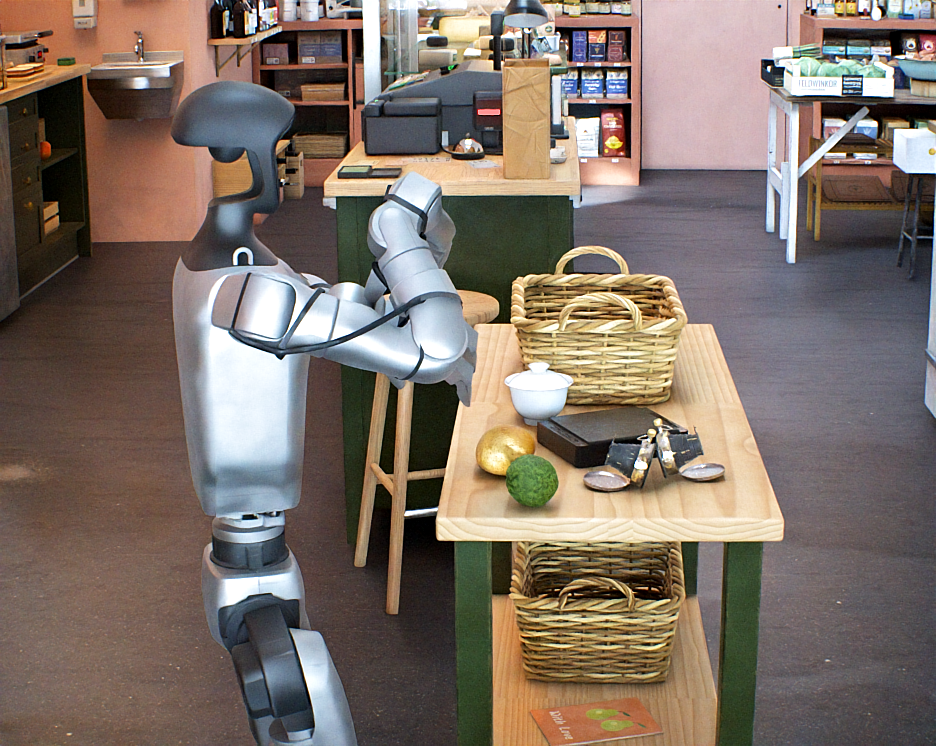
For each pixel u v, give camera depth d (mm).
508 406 2494
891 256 7650
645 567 2961
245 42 8342
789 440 4987
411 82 4582
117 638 3662
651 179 9895
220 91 1846
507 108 3904
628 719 2556
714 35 10008
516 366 2712
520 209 3978
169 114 7887
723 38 10010
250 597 1972
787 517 4351
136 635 3678
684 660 2765
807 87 7236
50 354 6095
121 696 3382
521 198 3971
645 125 10176
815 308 6644
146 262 7710
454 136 4522
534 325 2444
